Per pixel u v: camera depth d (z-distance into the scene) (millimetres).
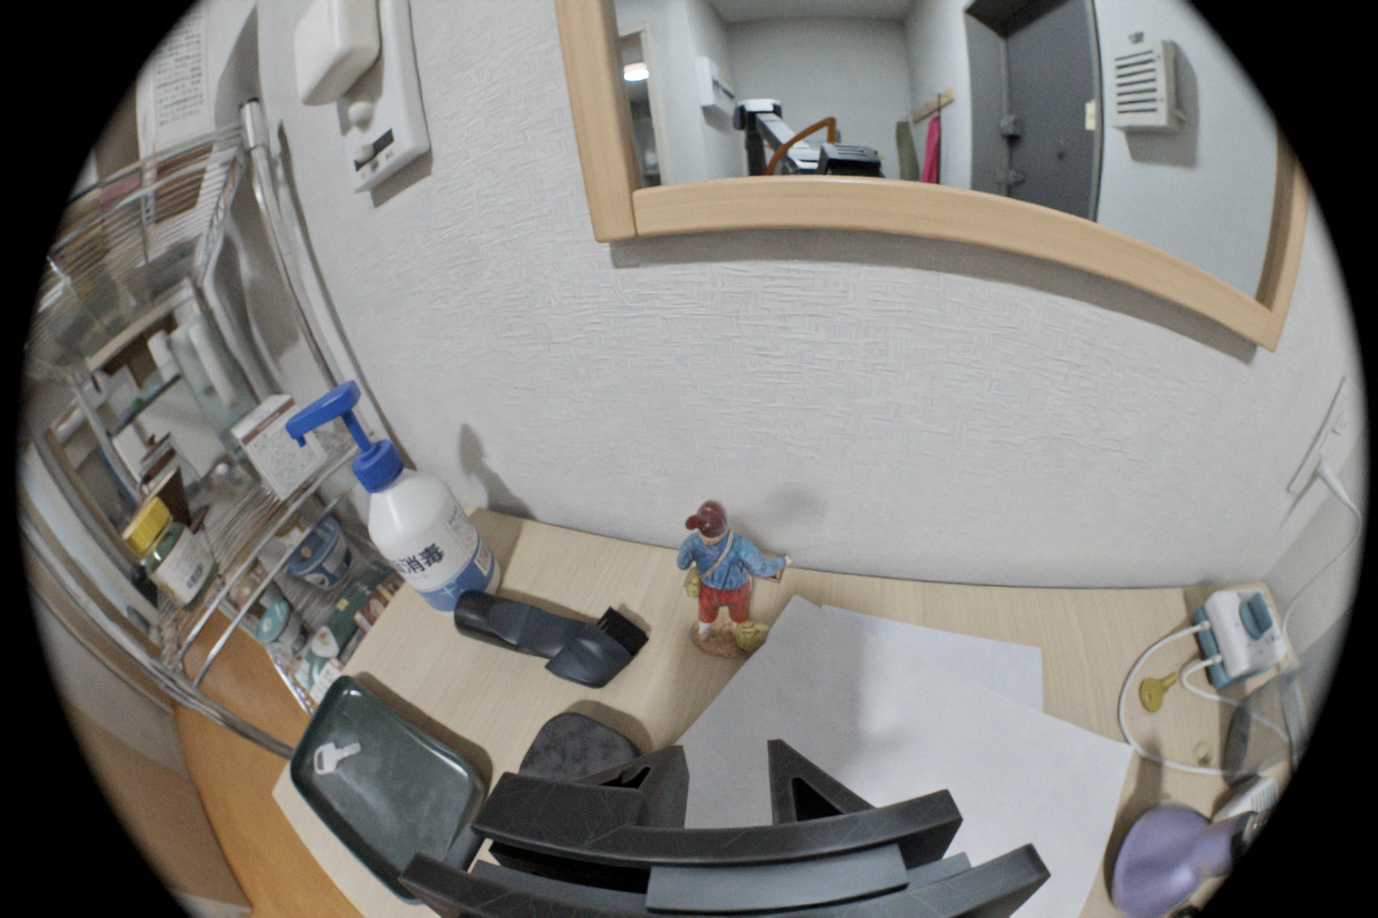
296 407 254
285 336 326
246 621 475
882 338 165
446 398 289
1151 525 155
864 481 221
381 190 174
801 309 170
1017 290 126
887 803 138
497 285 206
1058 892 57
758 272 165
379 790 143
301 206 190
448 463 354
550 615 237
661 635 242
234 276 287
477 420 294
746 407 214
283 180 173
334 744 160
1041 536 200
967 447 184
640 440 253
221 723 120
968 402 168
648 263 176
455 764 167
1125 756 94
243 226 219
